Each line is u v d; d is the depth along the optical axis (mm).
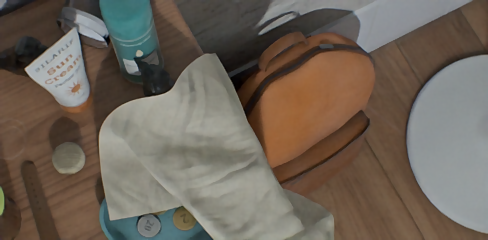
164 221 950
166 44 1016
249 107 1448
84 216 958
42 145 982
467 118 1807
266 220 941
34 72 878
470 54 1888
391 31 1834
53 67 893
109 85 1002
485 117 1800
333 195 1801
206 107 966
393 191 1802
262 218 940
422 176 1787
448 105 1822
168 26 1023
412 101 1858
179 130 956
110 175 944
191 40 1017
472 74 1845
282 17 1504
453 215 1765
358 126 1620
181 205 932
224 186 938
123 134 926
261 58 1434
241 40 1507
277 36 1572
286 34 1585
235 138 977
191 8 1299
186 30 1021
